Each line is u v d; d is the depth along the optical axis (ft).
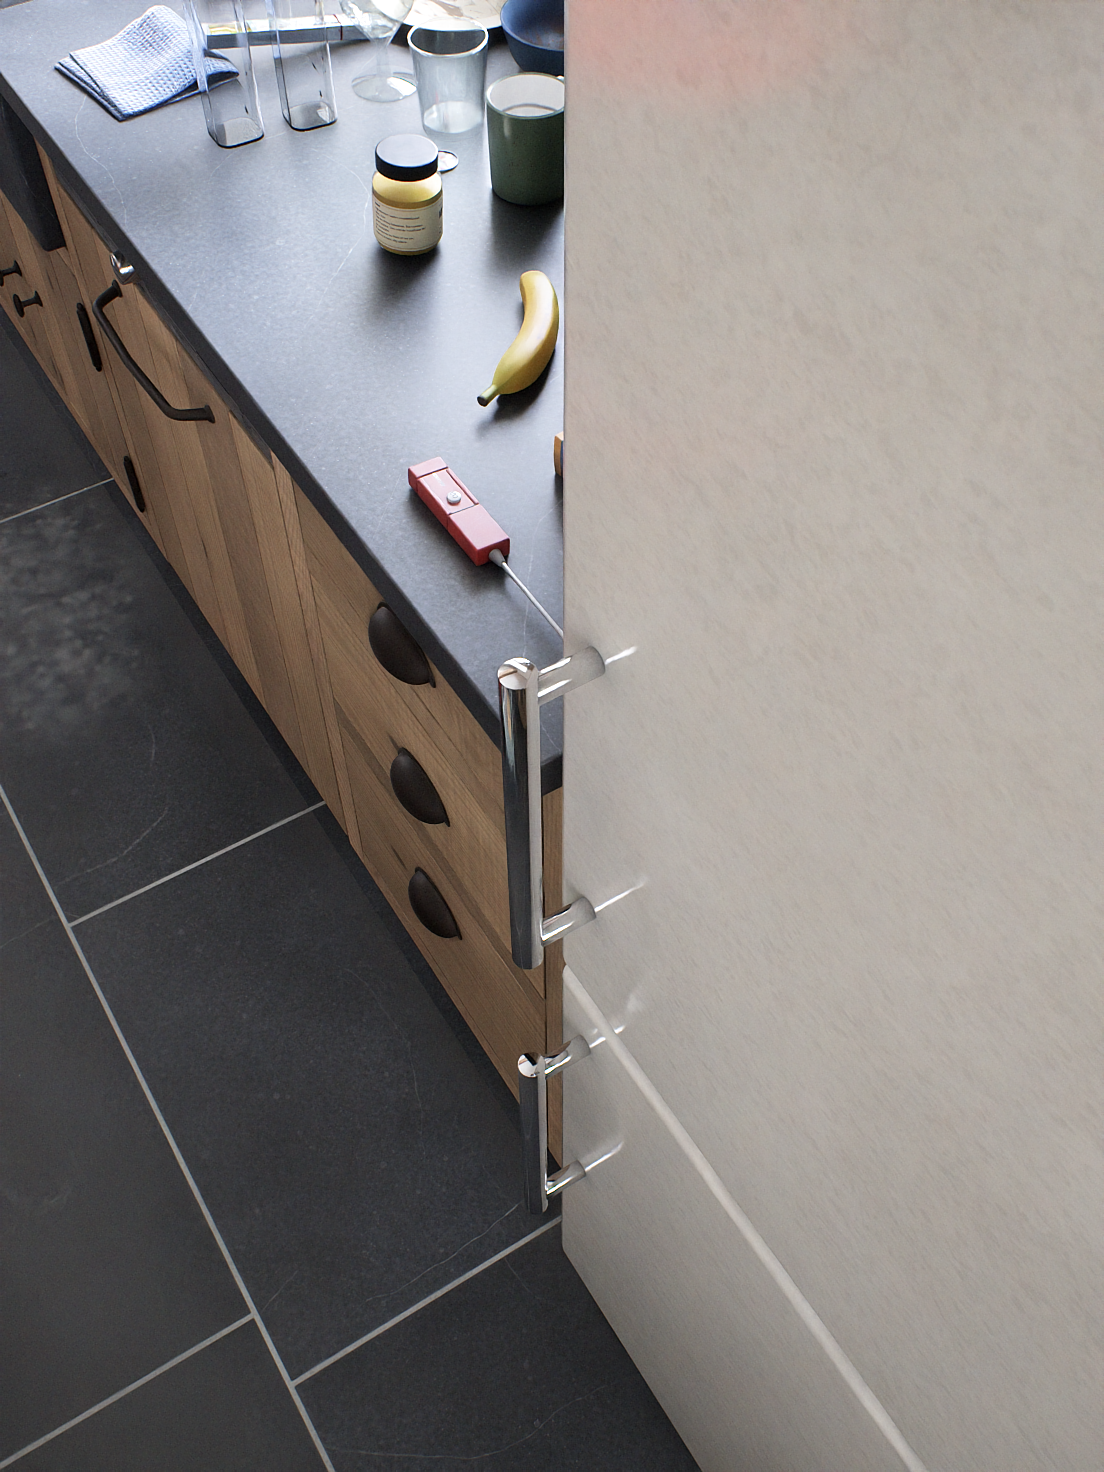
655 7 1.653
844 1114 2.554
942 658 1.714
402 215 4.312
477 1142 5.859
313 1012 6.213
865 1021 2.319
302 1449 5.173
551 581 3.621
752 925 2.547
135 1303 5.482
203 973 6.329
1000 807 1.742
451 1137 5.873
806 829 2.209
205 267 4.423
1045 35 1.209
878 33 1.371
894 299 1.514
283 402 4.040
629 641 2.479
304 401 4.042
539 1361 5.350
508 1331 5.415
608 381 2.140
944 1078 2.168
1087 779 1.578
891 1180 2.500
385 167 4.231
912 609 1.724
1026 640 1.567
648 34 1.687
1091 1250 2.010
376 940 6.424
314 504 3.951
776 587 1.976
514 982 4.823
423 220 4.340
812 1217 2.921
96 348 6.467
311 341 4.203
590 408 2.229
